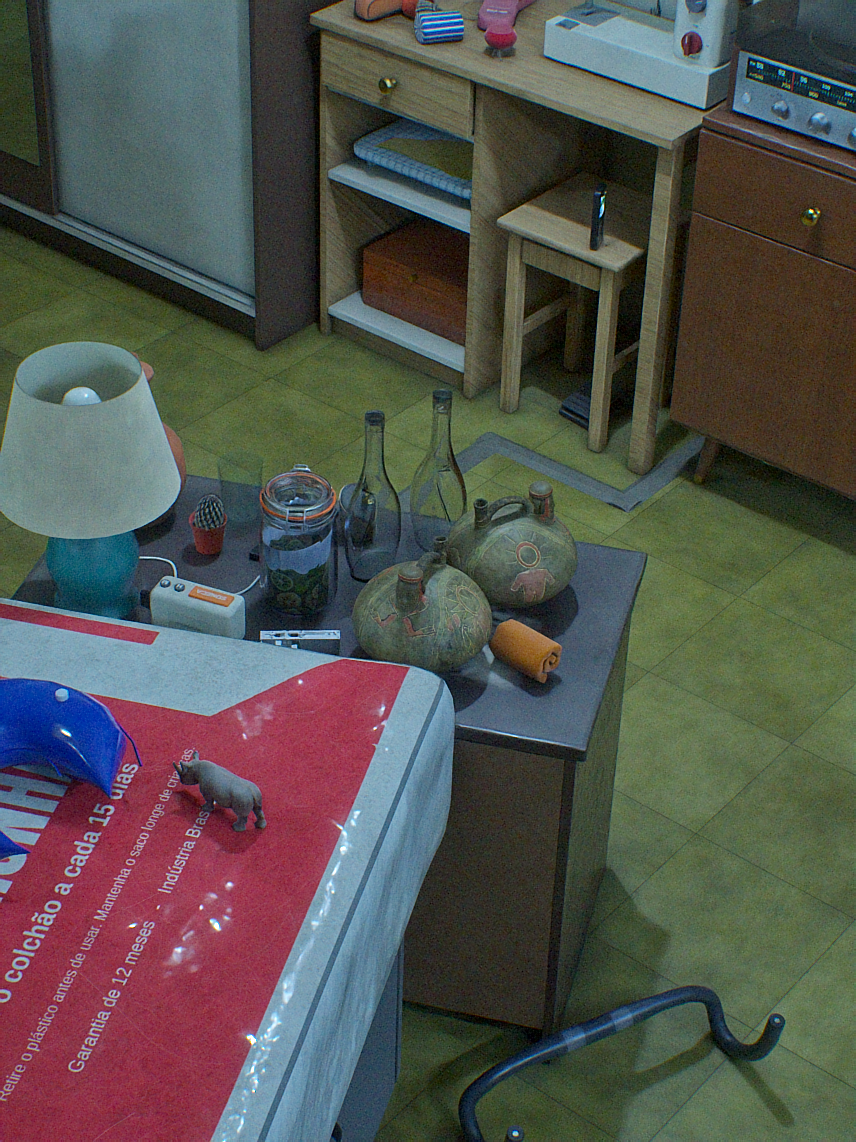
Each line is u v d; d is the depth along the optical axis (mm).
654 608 4072
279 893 2431
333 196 4694
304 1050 2263
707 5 3997
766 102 3895
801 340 4023
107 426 2780
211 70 4560
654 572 4166
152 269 4925
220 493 3275
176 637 2789
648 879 3482
